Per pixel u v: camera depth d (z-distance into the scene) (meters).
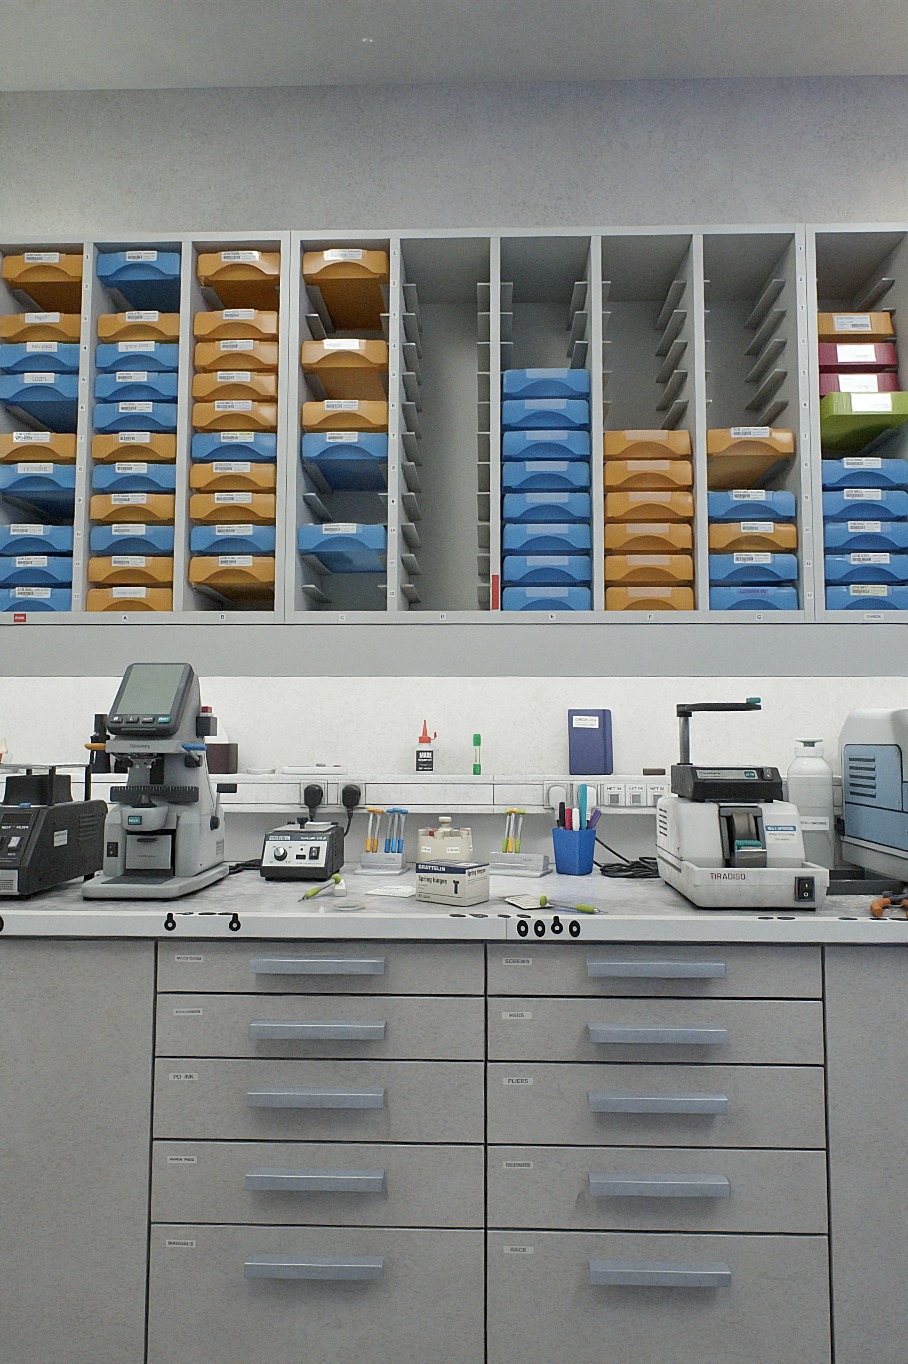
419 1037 1.308
